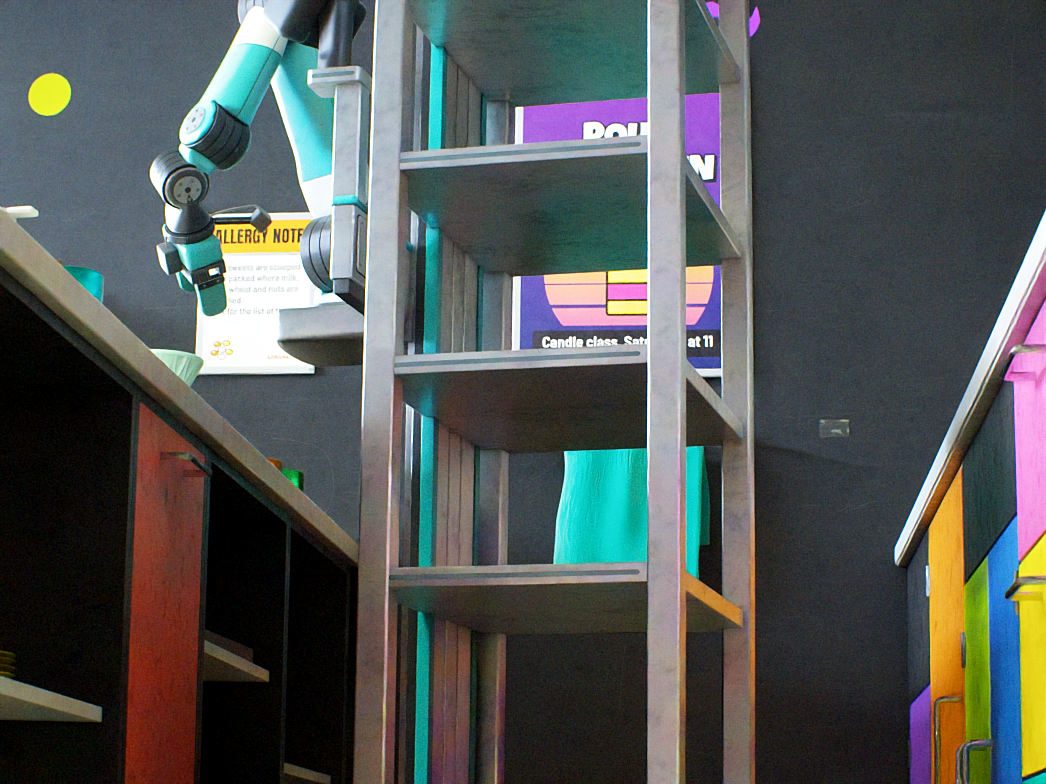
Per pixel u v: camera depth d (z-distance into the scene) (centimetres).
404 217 288.0
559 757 431.3
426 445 305.7
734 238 319.6
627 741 430.9
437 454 306.8
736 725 311.4
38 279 236.0
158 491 294.3
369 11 465.1
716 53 318.3
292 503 373.7
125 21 469.1
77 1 471.0
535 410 301.5
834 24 456.5
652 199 277.5
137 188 461.3
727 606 302.7
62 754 273.3
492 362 278.7
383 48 290.7
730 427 311.0
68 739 273.7
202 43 466.7
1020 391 258.2
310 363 329.6
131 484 280.7
